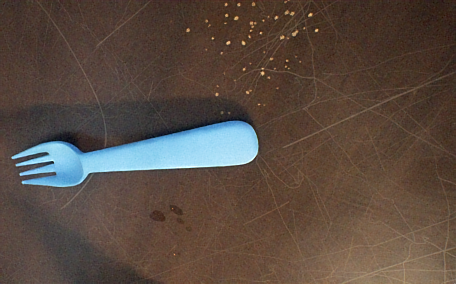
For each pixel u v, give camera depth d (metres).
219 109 0.211
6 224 0.328
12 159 0.295
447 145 0.174
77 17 0.227
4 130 0.287
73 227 0.296
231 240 0.240
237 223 0.234
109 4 0.216
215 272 0.254
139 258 0.279
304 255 0.223
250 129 0.204
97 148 0.257
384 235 0.200
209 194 0.234
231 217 0.234
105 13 0.219
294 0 0.178
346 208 0.203
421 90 0.170
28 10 0.239
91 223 0.286
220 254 0.247
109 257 0.291
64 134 0.265
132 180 0.255
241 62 0.197
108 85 0.235
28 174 0.294
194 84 0.212
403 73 0.171
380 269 0.208
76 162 0.259
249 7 0.187
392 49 0.169
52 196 0.292
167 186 0.245
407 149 0.181
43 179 0.277
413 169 0.183
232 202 0.230
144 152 0.230
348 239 0.209
